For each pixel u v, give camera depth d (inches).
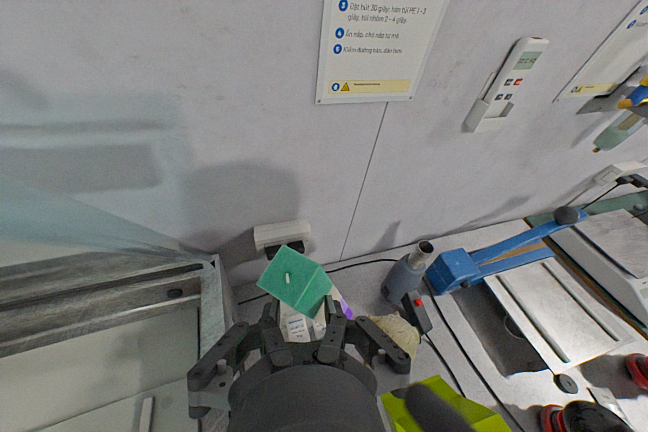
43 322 15.92
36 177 13.76
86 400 14.66
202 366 6.13
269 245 22.26
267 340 6.81
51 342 16.39
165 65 11.74
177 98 12.89
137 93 12.22
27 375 15.13
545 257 32.62
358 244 30.63
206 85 12.86
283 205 21.39
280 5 11.39
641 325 31.19
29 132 12.20
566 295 29.20
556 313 27.62
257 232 21.77
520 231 38.54
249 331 7.83
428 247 23.73
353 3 12.04
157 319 17.55
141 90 12.18
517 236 28.78
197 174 16.57
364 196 23.92
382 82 15.56
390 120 18.18
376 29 13.20
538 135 25.32
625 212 38.05
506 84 17.59
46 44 10.25
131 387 15.16
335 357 6.08
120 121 12.89
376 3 12.33
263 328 7.66
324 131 17.16
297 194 20.92
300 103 15.15
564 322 27.08
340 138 18.01
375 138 19.01
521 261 31.68
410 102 17.54
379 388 6.14
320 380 4.52
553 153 28.93
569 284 30.21
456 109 19.32
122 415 14.23
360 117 17.21
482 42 15.83
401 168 22.54
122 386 15.15
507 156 26.43
